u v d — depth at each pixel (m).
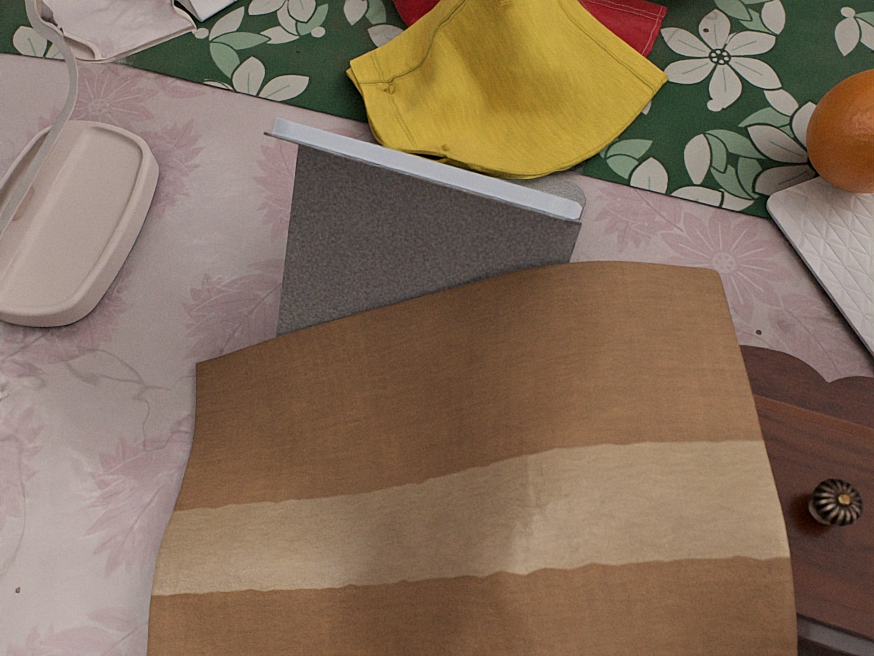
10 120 0.447
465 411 0.361
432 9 0.575
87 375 0.479
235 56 0.591
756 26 0.599
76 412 0.468
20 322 0.487
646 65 0.573
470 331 0.378
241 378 0.453
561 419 0.323
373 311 0.411
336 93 0.574
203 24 0.607
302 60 0.589
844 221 0.515
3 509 0.443
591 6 0.605
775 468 0.313
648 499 0.298
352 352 0.415
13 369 0.481
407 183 0.381
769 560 0.286
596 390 0.324
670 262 0.509
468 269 0.391
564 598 0.300
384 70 0.567
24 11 0.439
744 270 0.506
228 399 0.455
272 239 0.521
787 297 0.497
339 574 0.379
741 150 0.547
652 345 0.334
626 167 0.542
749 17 0.603
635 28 0.593
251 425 0.441
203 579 0.389
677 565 0.295
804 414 0.326
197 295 0.503
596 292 0.356
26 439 0.461
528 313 0.362
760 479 0.297
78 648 0.410
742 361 0.330
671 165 0.542
